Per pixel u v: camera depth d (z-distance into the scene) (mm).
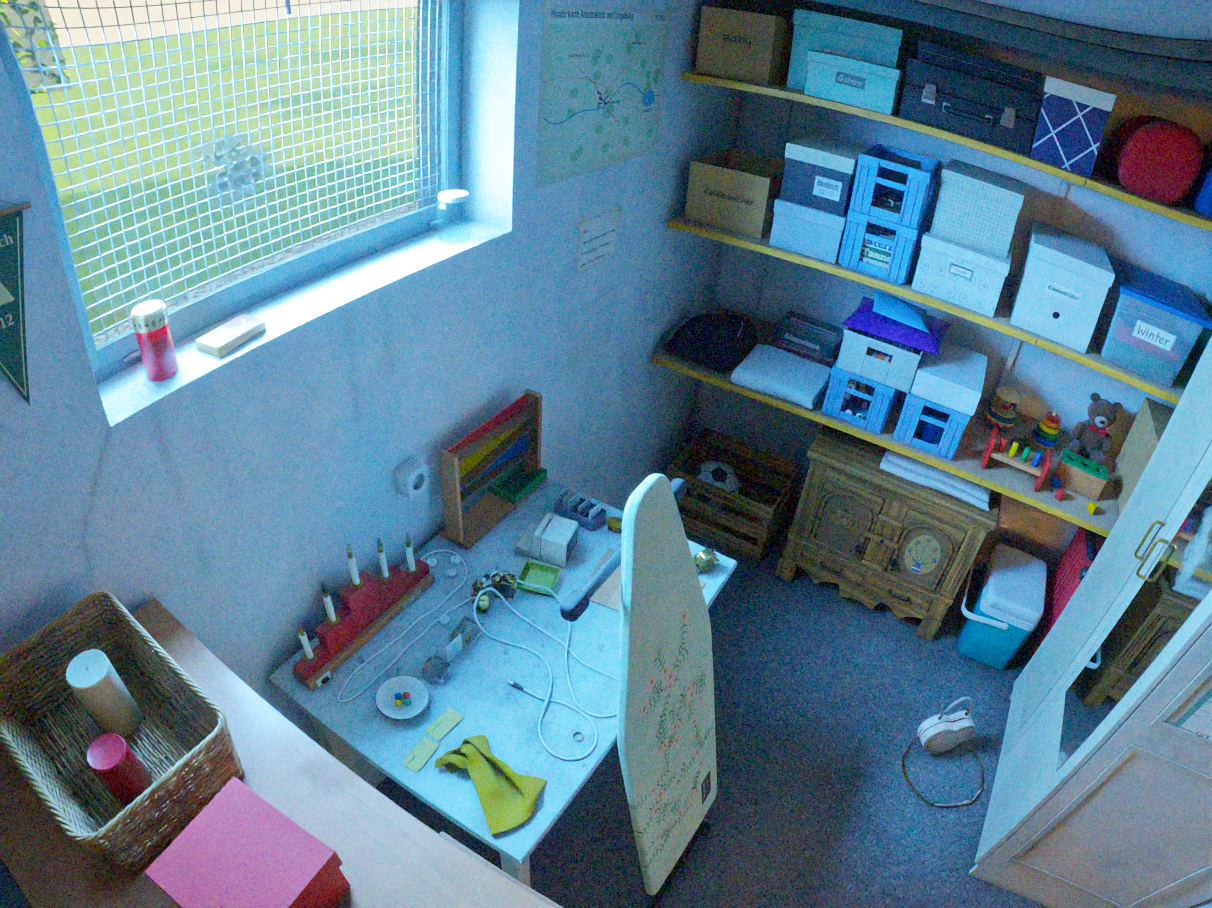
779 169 2383
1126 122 1605
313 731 1596
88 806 722
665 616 1250
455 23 1360
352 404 1367
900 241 1921
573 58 1539
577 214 1828
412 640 1487
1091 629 1688
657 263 2371
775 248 2132
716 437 3133
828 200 1994
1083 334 1737
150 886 662
